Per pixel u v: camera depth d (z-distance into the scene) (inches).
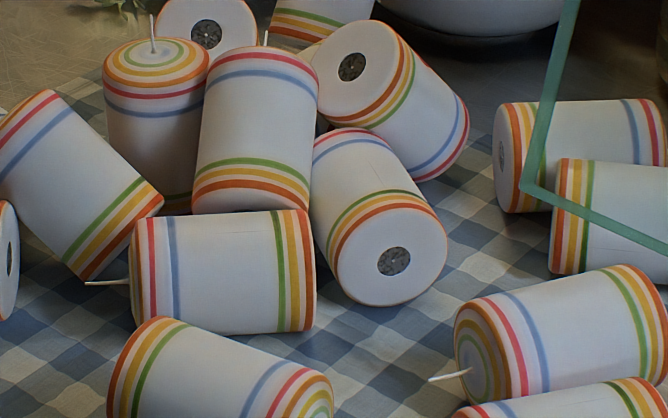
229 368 23.75
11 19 37.85
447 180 31.69
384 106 29.27
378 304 28.09
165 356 24.08
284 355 27.18
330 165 28.71
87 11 38.15
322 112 29.68
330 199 28.16
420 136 30.14
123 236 27.69
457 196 31.21
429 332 27.65
